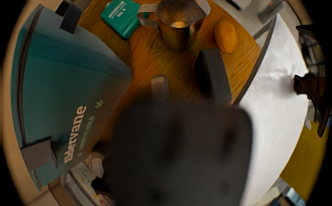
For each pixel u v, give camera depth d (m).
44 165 0.068
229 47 0.152
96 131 0.208
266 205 0.899
